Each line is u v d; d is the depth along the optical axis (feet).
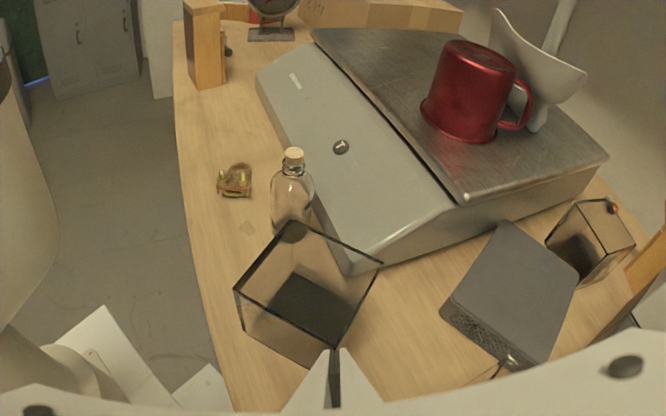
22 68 6.645
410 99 1.217
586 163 1.146
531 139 1.172
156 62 6.160
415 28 2.090
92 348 1.106
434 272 1.139
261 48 2.201
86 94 6.826
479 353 0.944
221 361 0.854
